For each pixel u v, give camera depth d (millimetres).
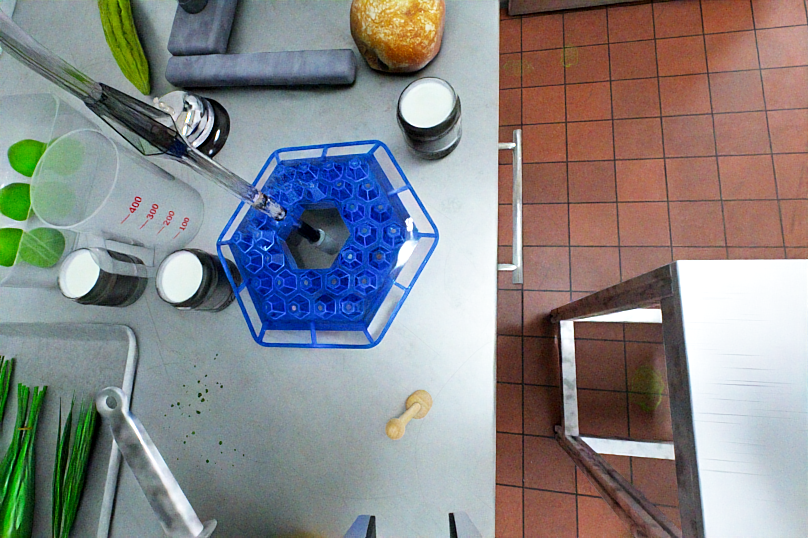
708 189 1150
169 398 367
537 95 1317
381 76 390
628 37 1293
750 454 381
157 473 260
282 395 345
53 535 352
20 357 411
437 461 309
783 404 384
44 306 419
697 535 393
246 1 448
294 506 324
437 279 338
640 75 1259
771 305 403
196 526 262
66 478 355
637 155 1211
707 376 402
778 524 366
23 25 521
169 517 260
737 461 382
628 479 1047
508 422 1134
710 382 400
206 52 414
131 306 396
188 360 371
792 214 1092
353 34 371
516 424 1129
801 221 1084
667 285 450
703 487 384
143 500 352
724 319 409
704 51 1232
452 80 373
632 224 1173
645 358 1095
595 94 1277
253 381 353
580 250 1189
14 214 432
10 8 525
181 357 373
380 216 310
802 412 380
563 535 1051
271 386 349
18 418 378
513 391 1148
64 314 412
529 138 1293
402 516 306
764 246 1091
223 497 338
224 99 425
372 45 359
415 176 361
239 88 424
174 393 367
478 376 315
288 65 387
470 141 357
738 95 1185
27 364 407
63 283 359
